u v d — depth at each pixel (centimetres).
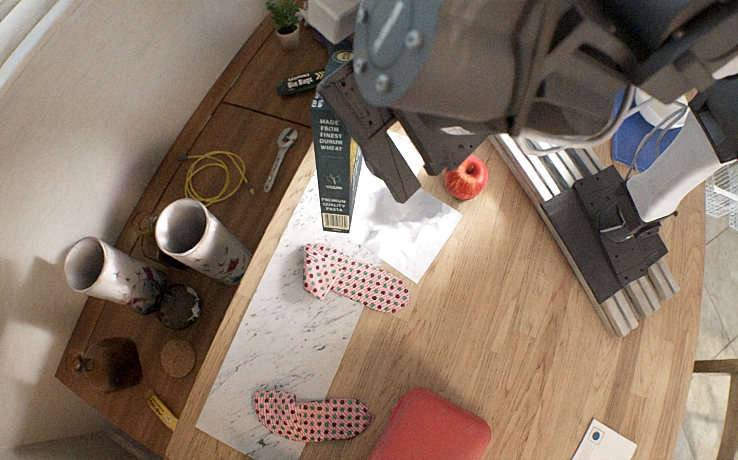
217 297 90.9
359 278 60.3
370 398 54.6
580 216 58.2
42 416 81.4
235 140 106.3
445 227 63.3
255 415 53.9
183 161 104.8
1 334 64.6
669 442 48.4
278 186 100.6
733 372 58.8
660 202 37.9
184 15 88.7
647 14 9.5
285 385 55.4
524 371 54.8
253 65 116.3
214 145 106.1
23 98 55.5
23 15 42.0
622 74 14.2
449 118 20.3
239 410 54.2
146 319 89.3
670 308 56.5
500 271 60.5
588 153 63.1
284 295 60.2
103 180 85.4
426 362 56.1
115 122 82.3
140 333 88.0
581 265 55.4
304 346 57.4
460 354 56.3
